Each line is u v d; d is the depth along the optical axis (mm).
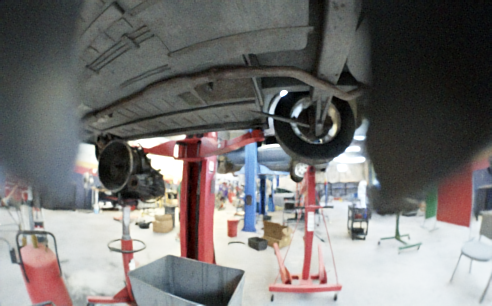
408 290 781
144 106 1064
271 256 2715
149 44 523
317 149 1131
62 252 1277
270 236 3324
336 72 683
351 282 1477
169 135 1695
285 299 1400
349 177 14318
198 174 2437
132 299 944
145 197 1109
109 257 1835
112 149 1120
